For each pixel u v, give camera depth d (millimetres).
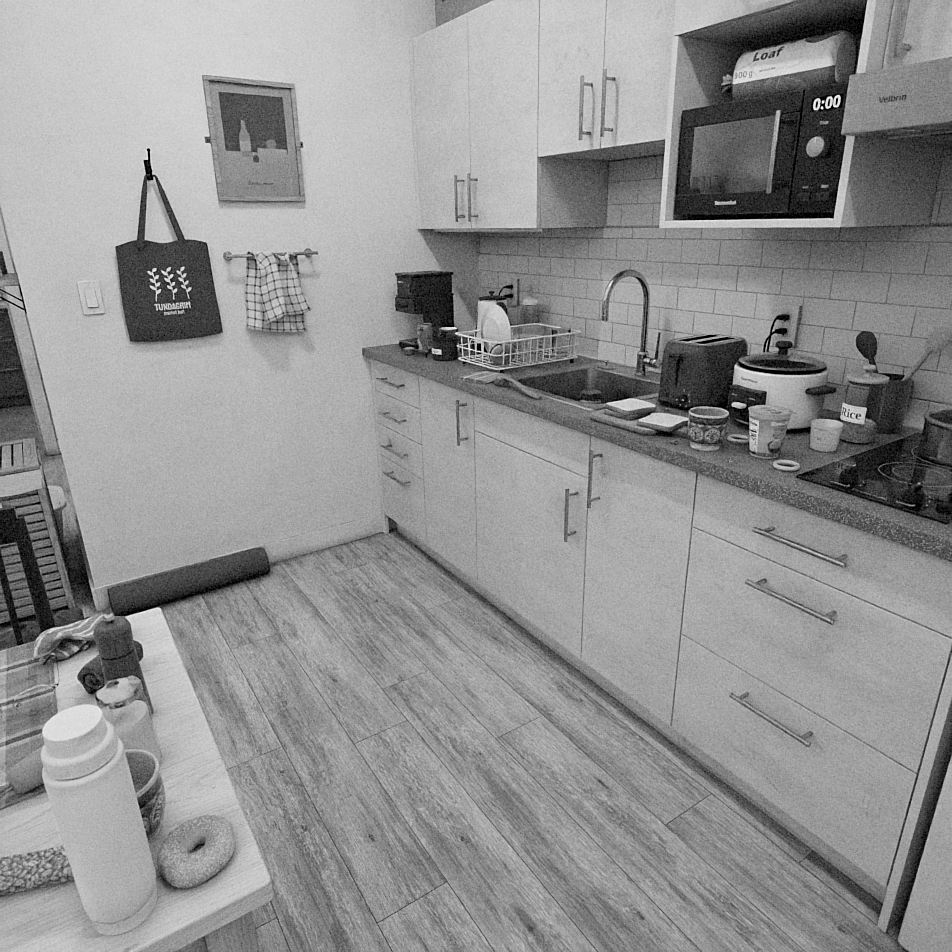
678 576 1711
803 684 1465
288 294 2685
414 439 2818
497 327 2500
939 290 1611
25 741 961
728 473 1473
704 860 1592
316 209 2714
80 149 2240
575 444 1945
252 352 2736
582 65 1979
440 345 2646
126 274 2388
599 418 1817
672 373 1915
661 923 1451
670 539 1708
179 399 2634
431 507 2816
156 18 2251
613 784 1812
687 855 1605
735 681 1625
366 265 2896
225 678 2268
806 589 1410
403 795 1790
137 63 2258
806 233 1851
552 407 1978
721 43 1715
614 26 1853
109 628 933
